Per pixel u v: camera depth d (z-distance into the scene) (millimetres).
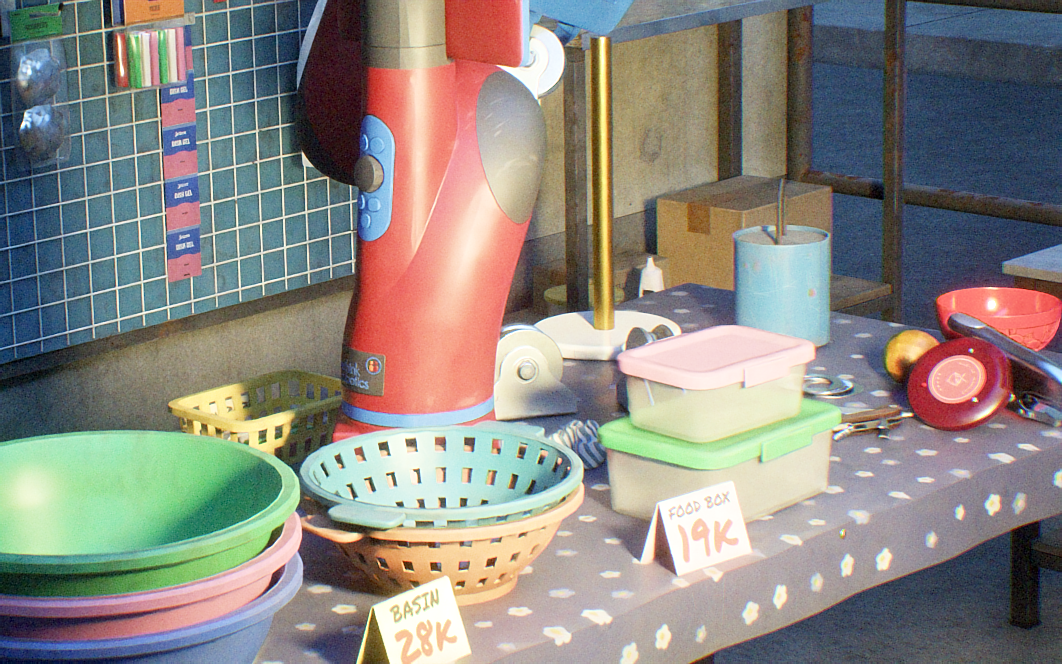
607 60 2937
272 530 2114
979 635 4222
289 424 2612
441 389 2440
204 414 2607
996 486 2556
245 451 2157
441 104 2420
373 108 2425
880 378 2835
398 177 2420
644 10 4551
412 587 2236
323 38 2628
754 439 2395
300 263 4587
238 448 2164
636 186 5197
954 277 6370
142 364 4451
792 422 2440
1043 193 7188
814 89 8786
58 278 4253
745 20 5340
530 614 2220
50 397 4335
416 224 2425
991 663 4113
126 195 4320
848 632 4251
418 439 2384
